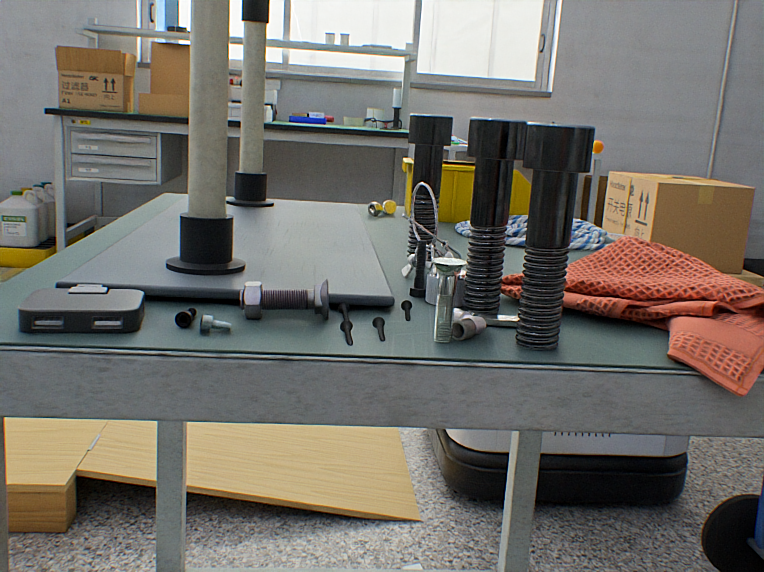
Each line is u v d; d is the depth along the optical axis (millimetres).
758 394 470
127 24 4335
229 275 572
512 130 519
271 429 2036
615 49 4593
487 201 535
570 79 4608
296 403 446
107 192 4521
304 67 4601
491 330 516
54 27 4307
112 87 3717
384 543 1635
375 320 501
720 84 4691
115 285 524
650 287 558
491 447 1770
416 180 713
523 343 481
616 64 4612
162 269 577
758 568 1588
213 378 439
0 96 4360
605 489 1811
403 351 457
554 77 4597
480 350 470
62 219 3781
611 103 4659
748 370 461
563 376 457
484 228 540
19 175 4460
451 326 480
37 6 4278
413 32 4579
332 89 4503
